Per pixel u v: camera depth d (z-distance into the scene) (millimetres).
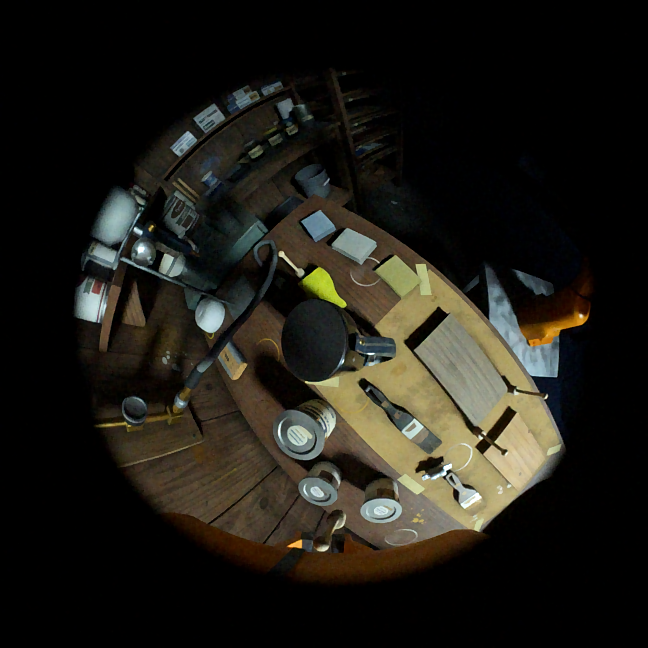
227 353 382
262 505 199
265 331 393
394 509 181
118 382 134
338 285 368
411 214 1280
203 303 407
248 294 428
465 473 212
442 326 281
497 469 177
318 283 351
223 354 386
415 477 243
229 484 194
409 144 1377
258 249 460
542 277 827
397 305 328
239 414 372
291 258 417
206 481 164
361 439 292
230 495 174
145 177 342
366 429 295
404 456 262
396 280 330
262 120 551
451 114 980
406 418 269
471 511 162
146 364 218
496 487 170
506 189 1038
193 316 479
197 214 606
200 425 251
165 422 178
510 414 211
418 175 1357
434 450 249
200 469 175
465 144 1305
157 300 348
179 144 327
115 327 172
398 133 791
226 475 206
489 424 226
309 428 229
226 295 454
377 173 1242
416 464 251
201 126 322
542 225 847
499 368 245
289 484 293
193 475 154
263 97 357
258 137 651
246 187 631
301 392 342
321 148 916
